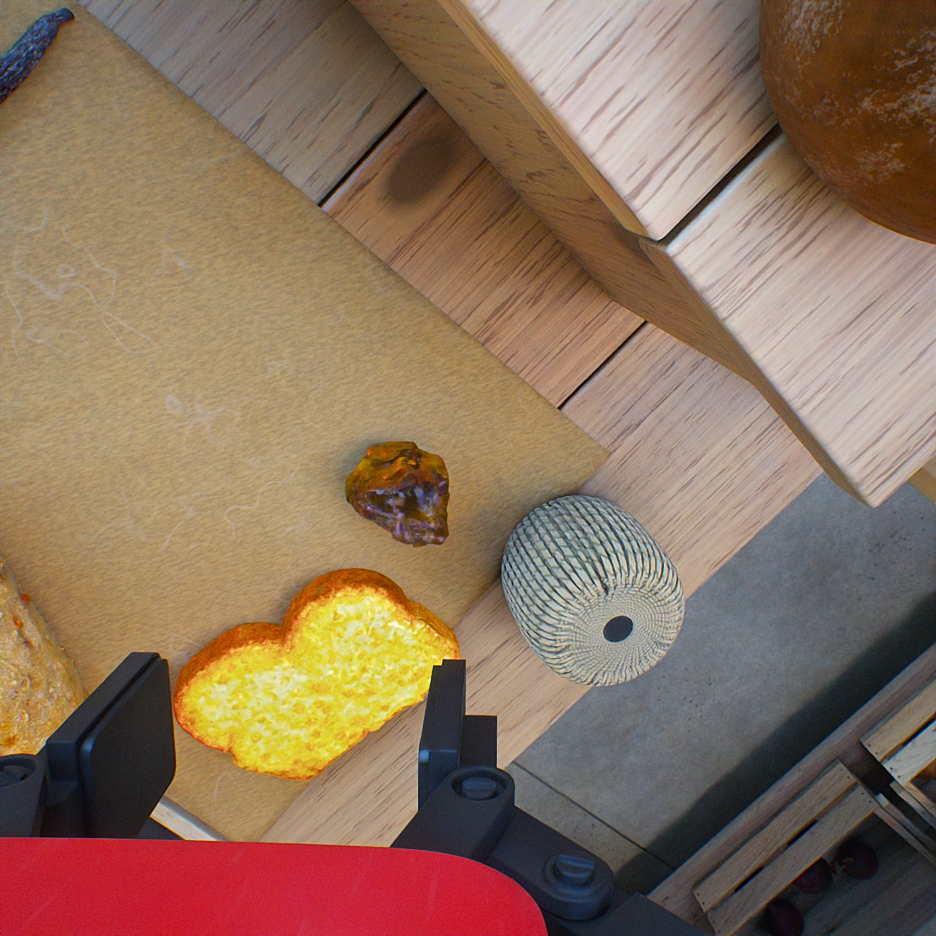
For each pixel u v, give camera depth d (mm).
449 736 157
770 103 169
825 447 220
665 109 174
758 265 193
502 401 399
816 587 1608
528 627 385
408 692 432
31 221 321
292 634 403
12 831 132
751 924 1713
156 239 334
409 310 371
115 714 165
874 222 196
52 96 307
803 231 193
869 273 201
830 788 1574
